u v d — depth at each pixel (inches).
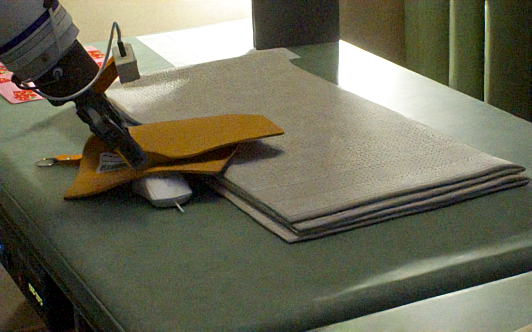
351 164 65.25
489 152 68.32
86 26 99.85
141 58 89.51
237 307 52.26
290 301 52.57
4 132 75.22
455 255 56.11
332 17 90.82
